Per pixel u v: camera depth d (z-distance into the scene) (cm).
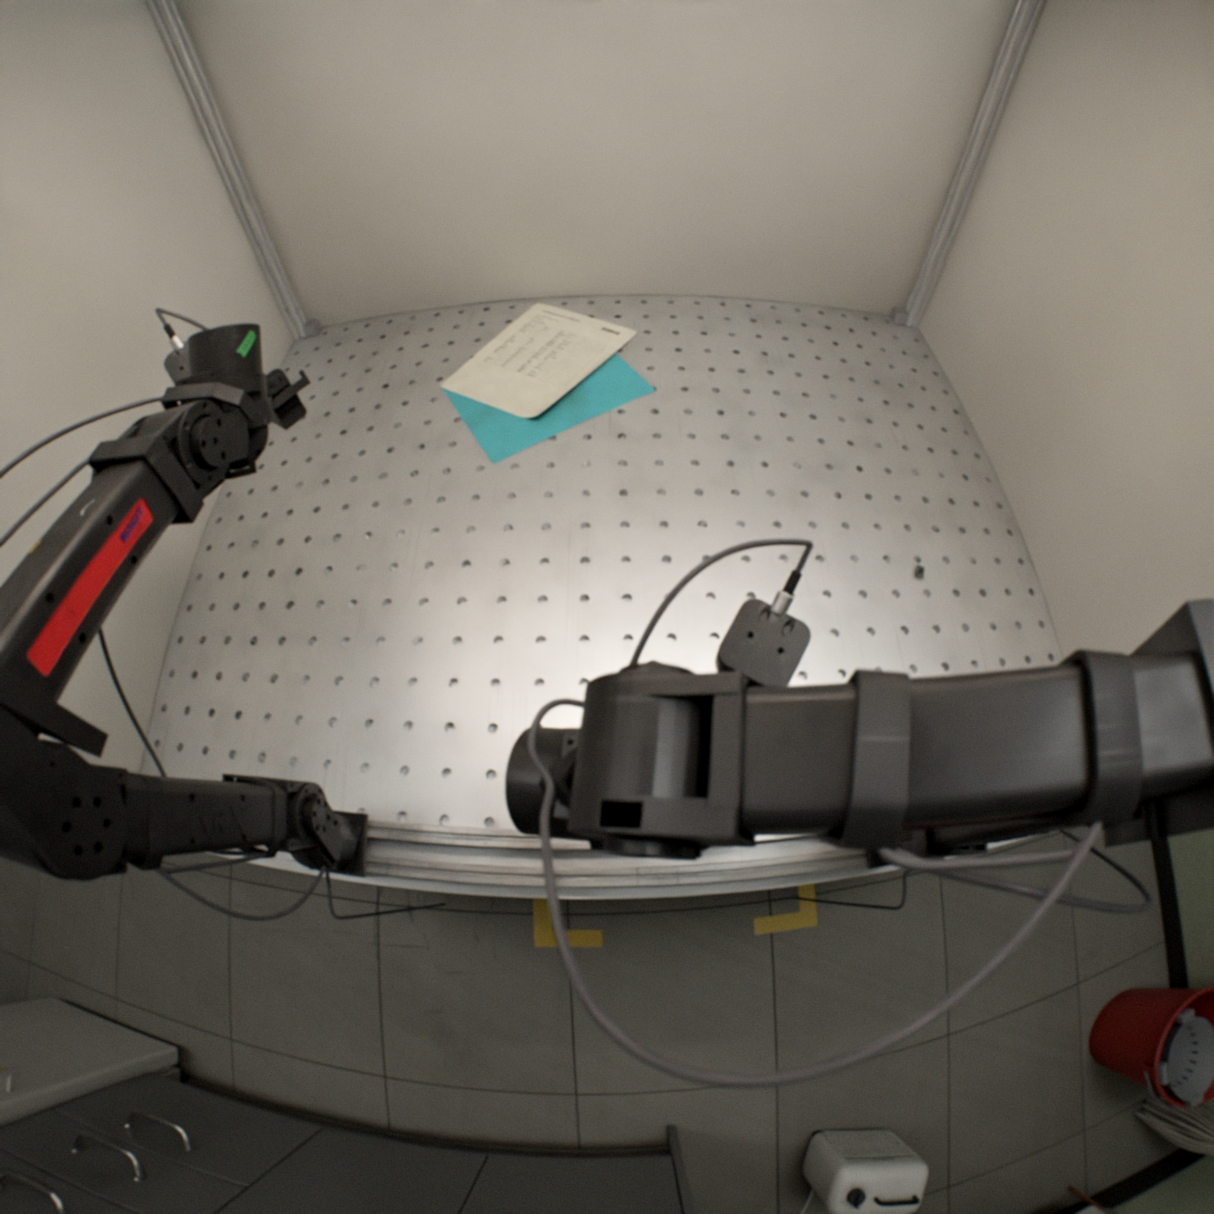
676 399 81.8
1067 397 56.8
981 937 102.7
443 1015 98.4
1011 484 73.0
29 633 16.0
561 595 66.7
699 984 103.0
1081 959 95.6
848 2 42.9
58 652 17.9
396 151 64.5
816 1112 86.1
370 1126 83.0
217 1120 62.1
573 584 67.4
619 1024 98.8
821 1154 73.8
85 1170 36.4
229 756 56.8
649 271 90.8
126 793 21.5
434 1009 98.9
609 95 59.5
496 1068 92.9
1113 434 49.2
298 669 62.2
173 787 25.7
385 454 77.5
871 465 76.5
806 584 67.4
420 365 87.0
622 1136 85.3
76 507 21.1
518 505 72.7
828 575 68.0
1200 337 33.0
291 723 59.0
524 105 60.3
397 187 70.6
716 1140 84.2
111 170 37.7
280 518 72.7
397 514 72.4
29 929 92.2
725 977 103.6
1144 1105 70.8
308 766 56.8
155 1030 86.3
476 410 81.1
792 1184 77.1
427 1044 94.7
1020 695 15.6
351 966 102.3
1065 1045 85.1
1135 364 43.1
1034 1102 79.1
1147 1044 66.5
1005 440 73.1
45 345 36.2
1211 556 36.1
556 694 61.2
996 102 49.7
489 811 55.3
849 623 65.0
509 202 76.3
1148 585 45.7
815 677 61.9
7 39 19.9
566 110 61.6
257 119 53.2
